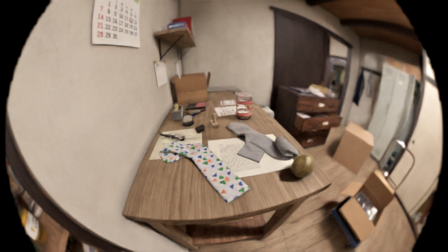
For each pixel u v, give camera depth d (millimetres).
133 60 357
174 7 765
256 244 741
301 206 971
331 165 1354
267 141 489
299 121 1307
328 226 712
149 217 246
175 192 321
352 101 1982
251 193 317
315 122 1256
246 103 624
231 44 1296
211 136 560
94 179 177
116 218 210
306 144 1664
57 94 76
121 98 314
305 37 1232
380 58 781
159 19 515
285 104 1509
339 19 939
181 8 930
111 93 260
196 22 1078
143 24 356
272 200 292
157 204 282
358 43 1154
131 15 239
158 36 520
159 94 675
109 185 226
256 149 462
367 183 583
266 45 1332
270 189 322
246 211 273
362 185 636
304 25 1118
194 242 638
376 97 1202
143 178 355
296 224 829
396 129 669
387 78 667
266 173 373
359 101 1772
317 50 1342
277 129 598
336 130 2158
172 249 468
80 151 147
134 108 402
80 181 132
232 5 987
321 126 1308
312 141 1655
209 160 421
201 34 1178
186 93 937
